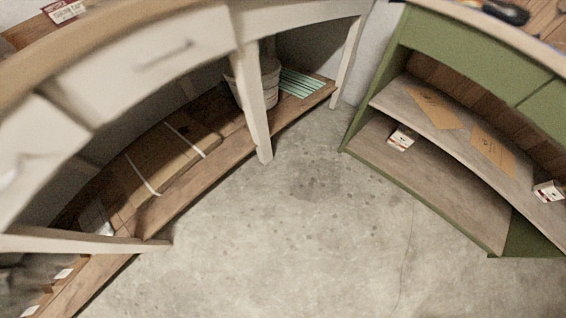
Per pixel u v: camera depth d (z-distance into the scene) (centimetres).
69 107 17.3
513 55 19.5
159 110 90.0
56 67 11.6
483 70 26.9
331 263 76.9
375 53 79.2
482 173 48.0
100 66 16.5
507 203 75.9
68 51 11.5
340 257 78.1
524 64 19.0
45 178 18.0
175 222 85.4
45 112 13.8
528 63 18.2
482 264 69.1
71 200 66.9
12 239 16.1
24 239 18.3
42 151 15.9
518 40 16.2
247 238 82.7
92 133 23.6
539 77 18.2
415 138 80.3
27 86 10.0
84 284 47.9
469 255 72.8
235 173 98.6
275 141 108.2
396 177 85.8
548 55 14.0
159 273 72.3
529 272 60.7
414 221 84.8
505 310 52.6
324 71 113.0
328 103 124.2
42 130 14.6
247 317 64.4
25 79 9.5
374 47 76.4
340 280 72.8
